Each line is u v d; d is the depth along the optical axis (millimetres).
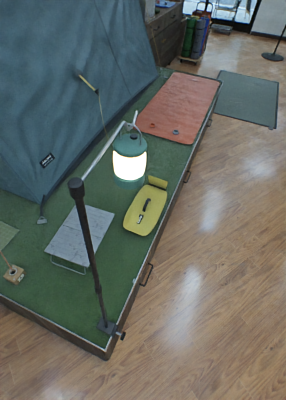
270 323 1375
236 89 3356
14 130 1123
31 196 1231
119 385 1156
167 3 3025
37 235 1169
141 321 1346
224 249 1675
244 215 1884
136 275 1065
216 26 5111
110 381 1164
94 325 923
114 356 1231
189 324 1349
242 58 4196
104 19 1690
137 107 2024
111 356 1231
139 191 1334
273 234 1780
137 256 1123
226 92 3277
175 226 1781
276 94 3320
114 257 1113
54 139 1344
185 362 1231
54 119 1331
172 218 1827
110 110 1750
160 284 1489
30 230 1185
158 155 1613
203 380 1186
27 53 1196
